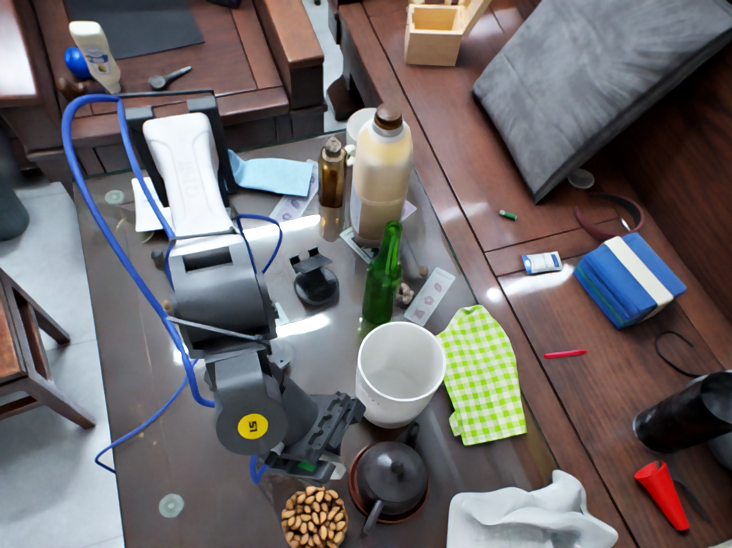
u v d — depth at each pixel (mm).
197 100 512
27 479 1365
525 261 1228
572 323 1171
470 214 1290
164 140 488
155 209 434
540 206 1308
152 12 1533
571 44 1168
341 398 501
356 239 1014
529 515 767
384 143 819
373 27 1567
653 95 1115
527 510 776
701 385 896
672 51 1065
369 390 730
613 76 1112
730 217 1127
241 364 396
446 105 1444
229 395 375
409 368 874
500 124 1328
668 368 1133
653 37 1075
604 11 1127
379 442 844
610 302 1156
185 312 403
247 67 1472
